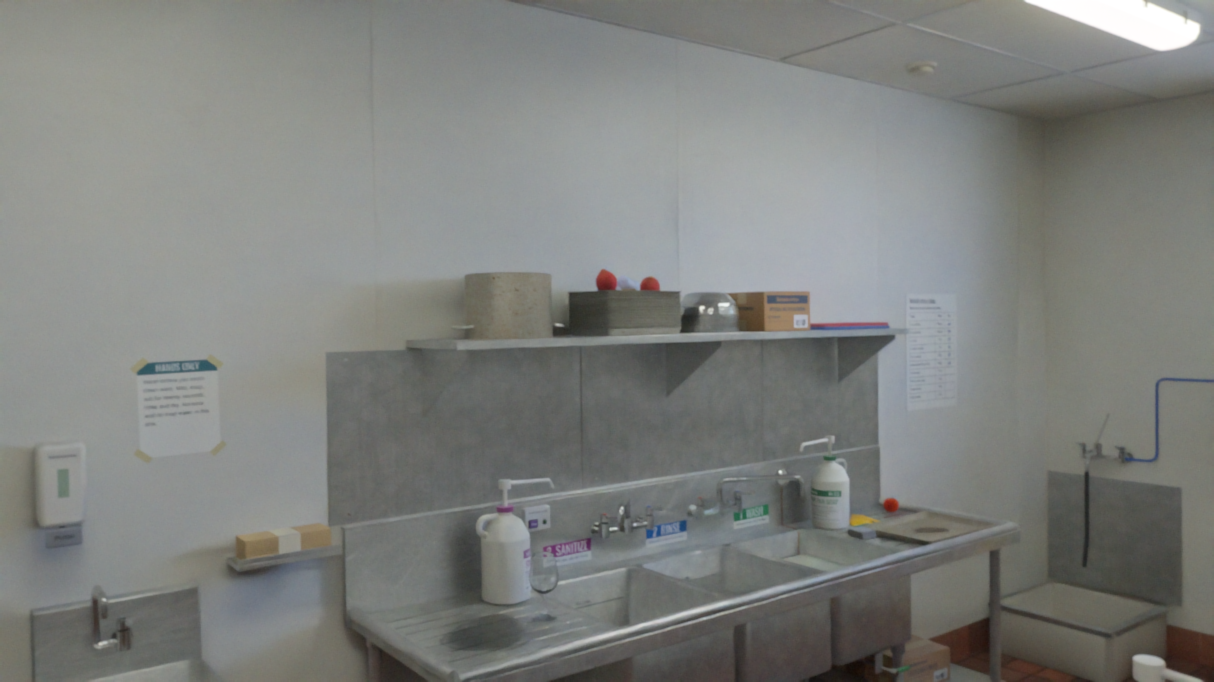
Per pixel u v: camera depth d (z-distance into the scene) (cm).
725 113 367.7
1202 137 452.6
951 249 462.2
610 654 246.8
